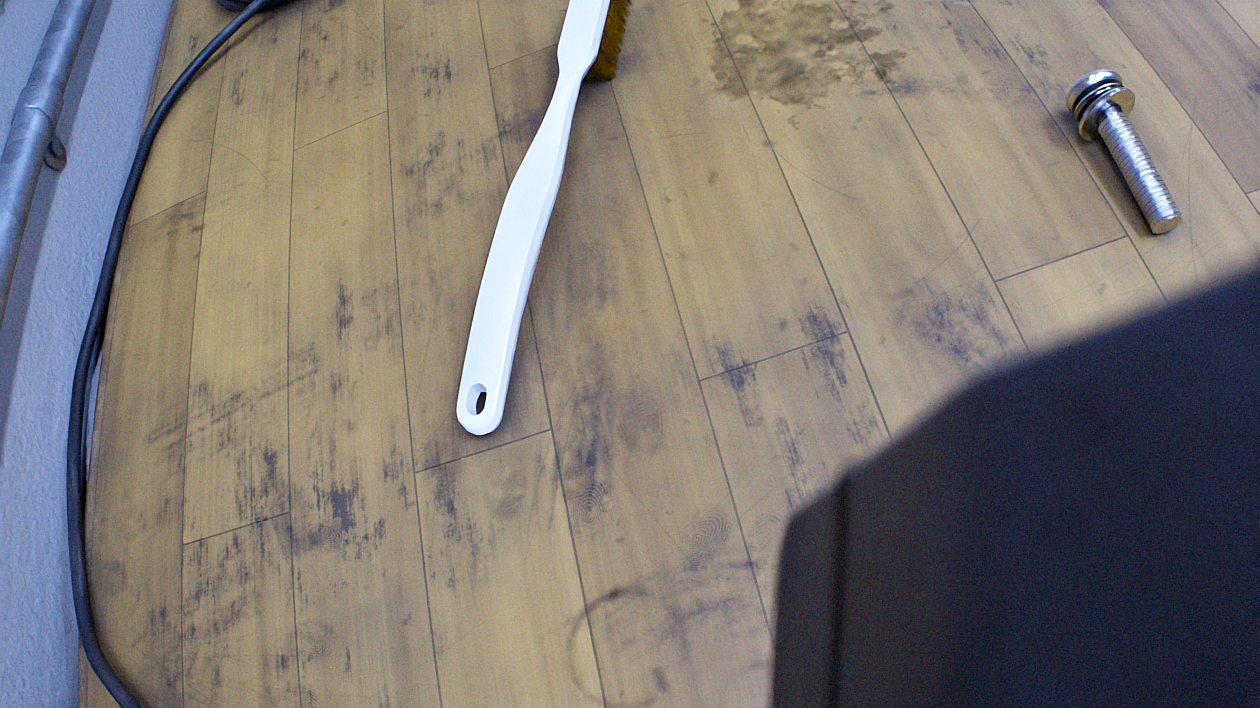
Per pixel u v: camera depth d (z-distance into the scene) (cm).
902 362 23.8
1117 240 23.7
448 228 30.7
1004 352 23.1
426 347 28.5
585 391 26.1
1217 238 22.7
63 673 26.8
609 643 22.3
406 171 32.8
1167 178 24.1
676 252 27.6
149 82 44.2
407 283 30.0
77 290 34.3
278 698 23.9
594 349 26.7
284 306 31.2
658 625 22.2
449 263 29.9
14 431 28.5
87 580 27.8
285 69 38.7
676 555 23.0
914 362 23.7
